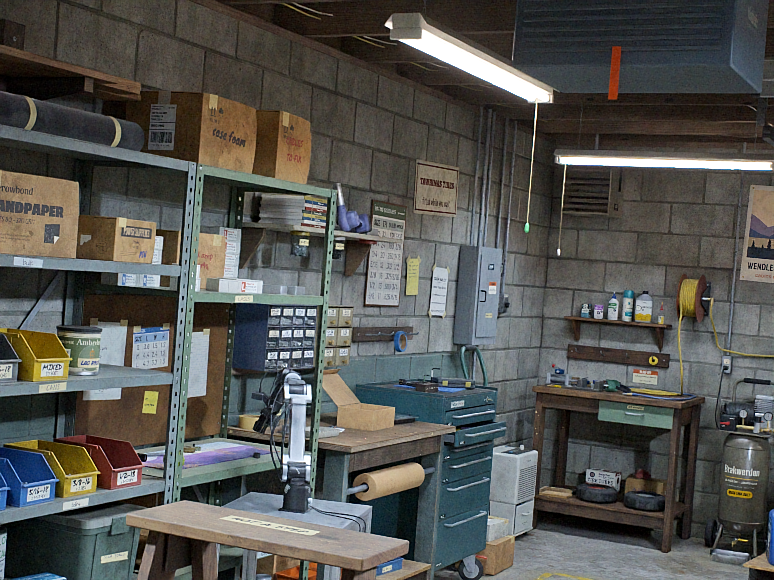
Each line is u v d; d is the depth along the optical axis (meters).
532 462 7.454
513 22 4.883
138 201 4.414
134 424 4.451
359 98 5.815
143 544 4.072
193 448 4.477
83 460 3.649
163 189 4.530
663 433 7.972
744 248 7.762
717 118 6.936
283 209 4.986
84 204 4.107
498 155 7.423
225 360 4.945
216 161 4.113
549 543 7.345
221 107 4.112
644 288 8.045
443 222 6.780
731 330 7.792
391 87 6.100
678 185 7.959
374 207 6.010
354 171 5.825
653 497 7.450
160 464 4.175
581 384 7.621
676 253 7.956
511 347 7.865
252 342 4.946
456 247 6.964
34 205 3.364
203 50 4.687
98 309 4.227
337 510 4.113
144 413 4.498
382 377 6.254
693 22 3.185
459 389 6.108
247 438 4.969
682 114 7.024
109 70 4.213
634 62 3.253
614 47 3.264
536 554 7.018
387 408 5.419
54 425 4.102
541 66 3.371
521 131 7.734
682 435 7.917
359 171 5.869
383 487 5.010
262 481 5.299
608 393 7.539
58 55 3.987
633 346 8.070
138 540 3.863
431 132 6.554
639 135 8.145
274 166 4.429
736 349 7.776
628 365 8.085
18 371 3.367
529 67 3.393
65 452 3.680
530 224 8.018
